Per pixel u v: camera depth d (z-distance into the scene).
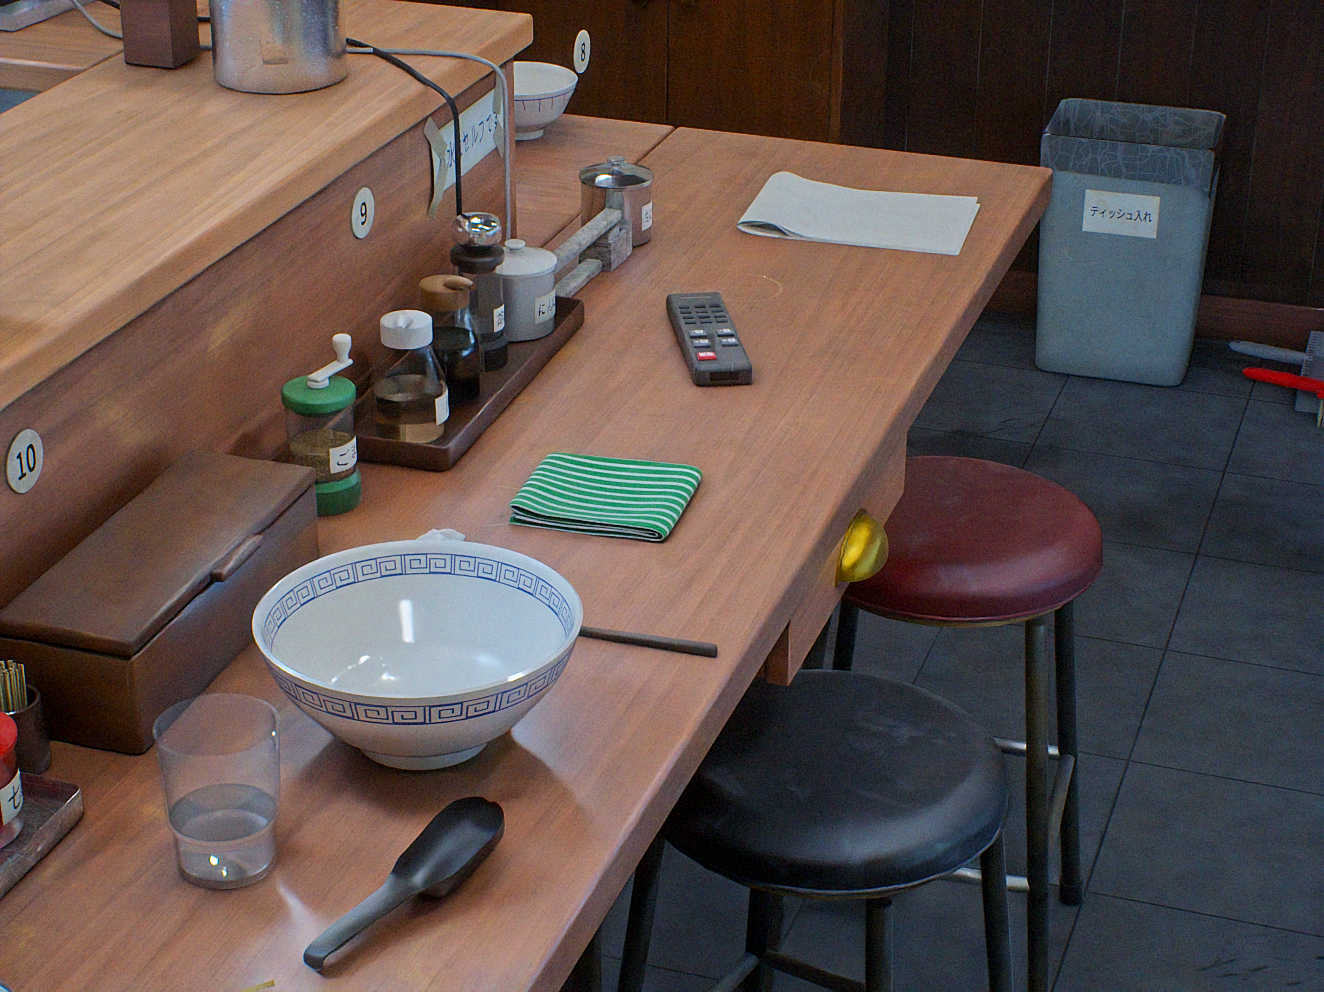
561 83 2.740
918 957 2.761
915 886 2.010
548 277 2.173
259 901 1.436
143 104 2.041
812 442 2.012
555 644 1.593
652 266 2.368
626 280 2.334
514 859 1.476
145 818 1.512
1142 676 3.324
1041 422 4.064
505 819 1.515
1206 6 4.162
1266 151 4.230
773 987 2.710
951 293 2.312
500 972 1.378
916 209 2.513
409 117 2.075
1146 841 2.971
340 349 1.877
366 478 1.944
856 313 2.265
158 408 1.774
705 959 2.754
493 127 2.287
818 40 4.069
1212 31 4.176
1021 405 4.125
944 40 4.331
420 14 2.300
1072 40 4.258
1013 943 2.786
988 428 4.041
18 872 1.445
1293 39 4.138
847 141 4.184
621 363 2.155
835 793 2.045
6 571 1.615
